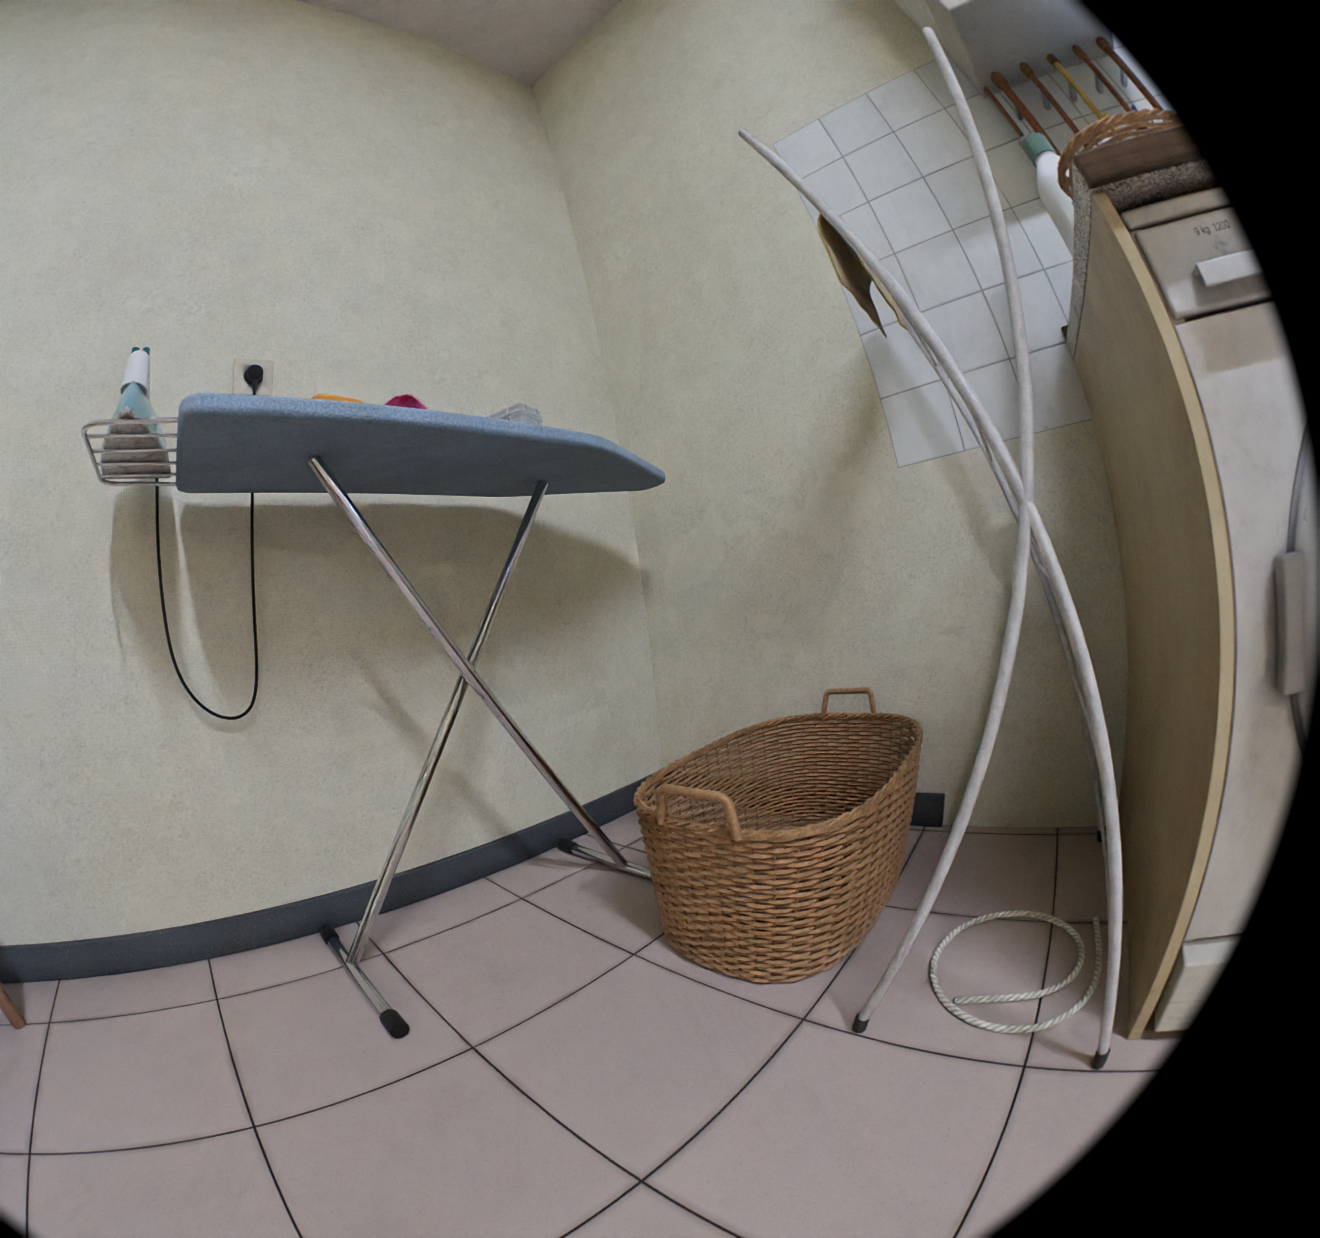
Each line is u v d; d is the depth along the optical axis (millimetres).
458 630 1106
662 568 1398
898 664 883
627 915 804
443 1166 307
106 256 735
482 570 1161
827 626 1019
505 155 1437
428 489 1015
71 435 700
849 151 783
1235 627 146
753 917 539
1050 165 329
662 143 1203
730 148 1033
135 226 769
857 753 887
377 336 1083
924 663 836
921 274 742
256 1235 180
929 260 719
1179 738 230
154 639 761
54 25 533
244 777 814
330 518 977
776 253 1008
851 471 950
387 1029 533
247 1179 252
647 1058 447
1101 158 153
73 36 584
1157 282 169
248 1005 575
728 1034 455
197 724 783
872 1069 313
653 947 691
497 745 1120
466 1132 358
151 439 576
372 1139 342
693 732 1329
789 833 505
